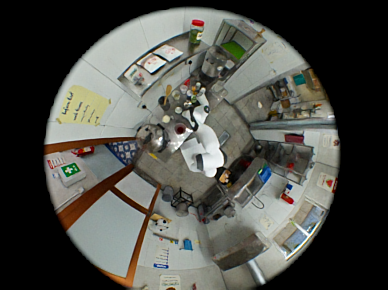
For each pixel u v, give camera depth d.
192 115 0.523
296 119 0.608
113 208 0.640
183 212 1.456
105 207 0.552
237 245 0.618
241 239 0.918
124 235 0.471
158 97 0.724
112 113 0.357
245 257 0.432
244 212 1.354
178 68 0.516
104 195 0.653
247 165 1.789
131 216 0.766
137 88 0.271
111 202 0.677
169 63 0.255
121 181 1.095
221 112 1.753
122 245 0.351
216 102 0.930
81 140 0.208
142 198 1.199
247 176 1.430
